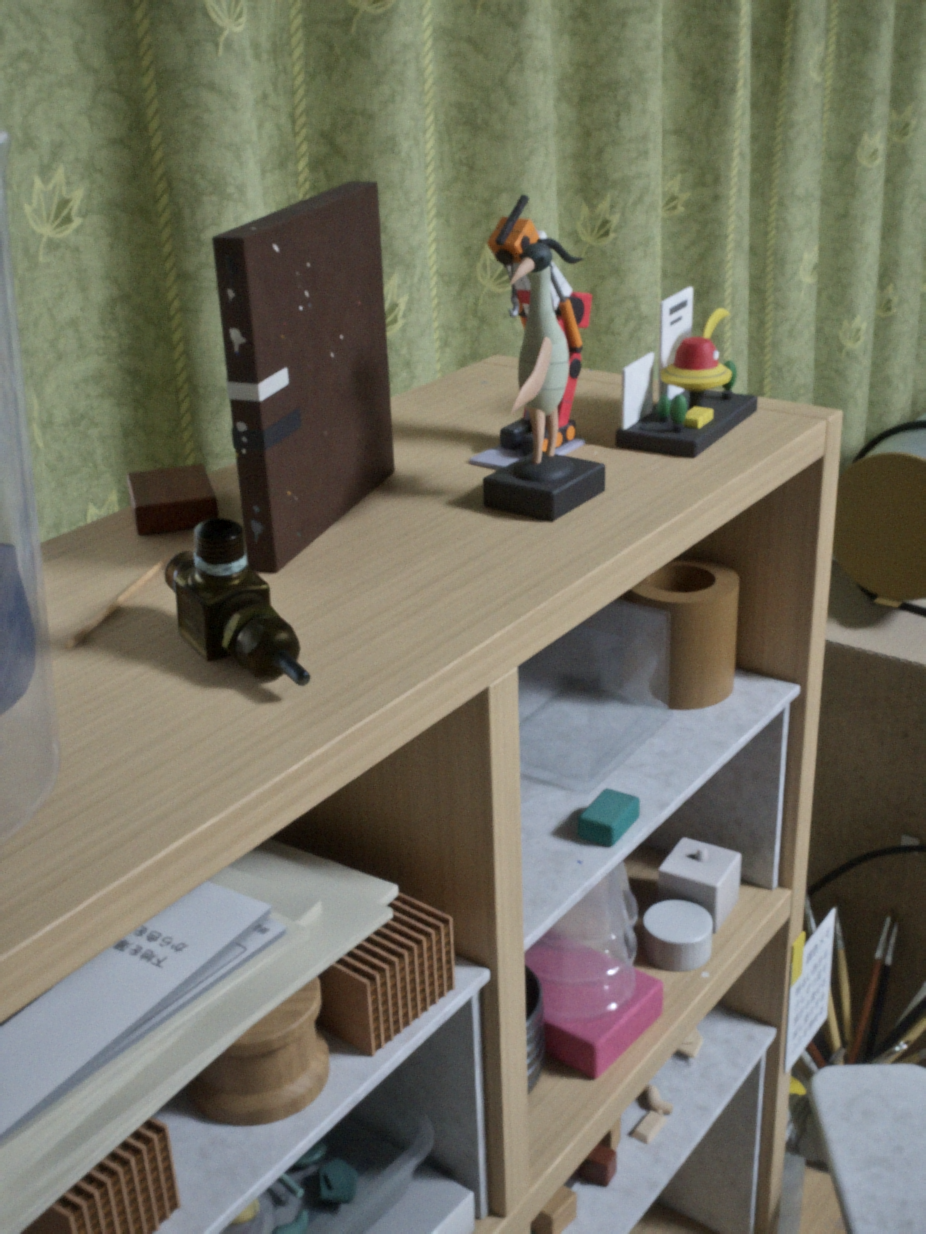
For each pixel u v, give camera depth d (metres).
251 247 0.396
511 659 0.402
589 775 0.526
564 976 0.566
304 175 0.762
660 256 0.995
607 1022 0.542
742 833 0.636
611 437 0.536
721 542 0.594
